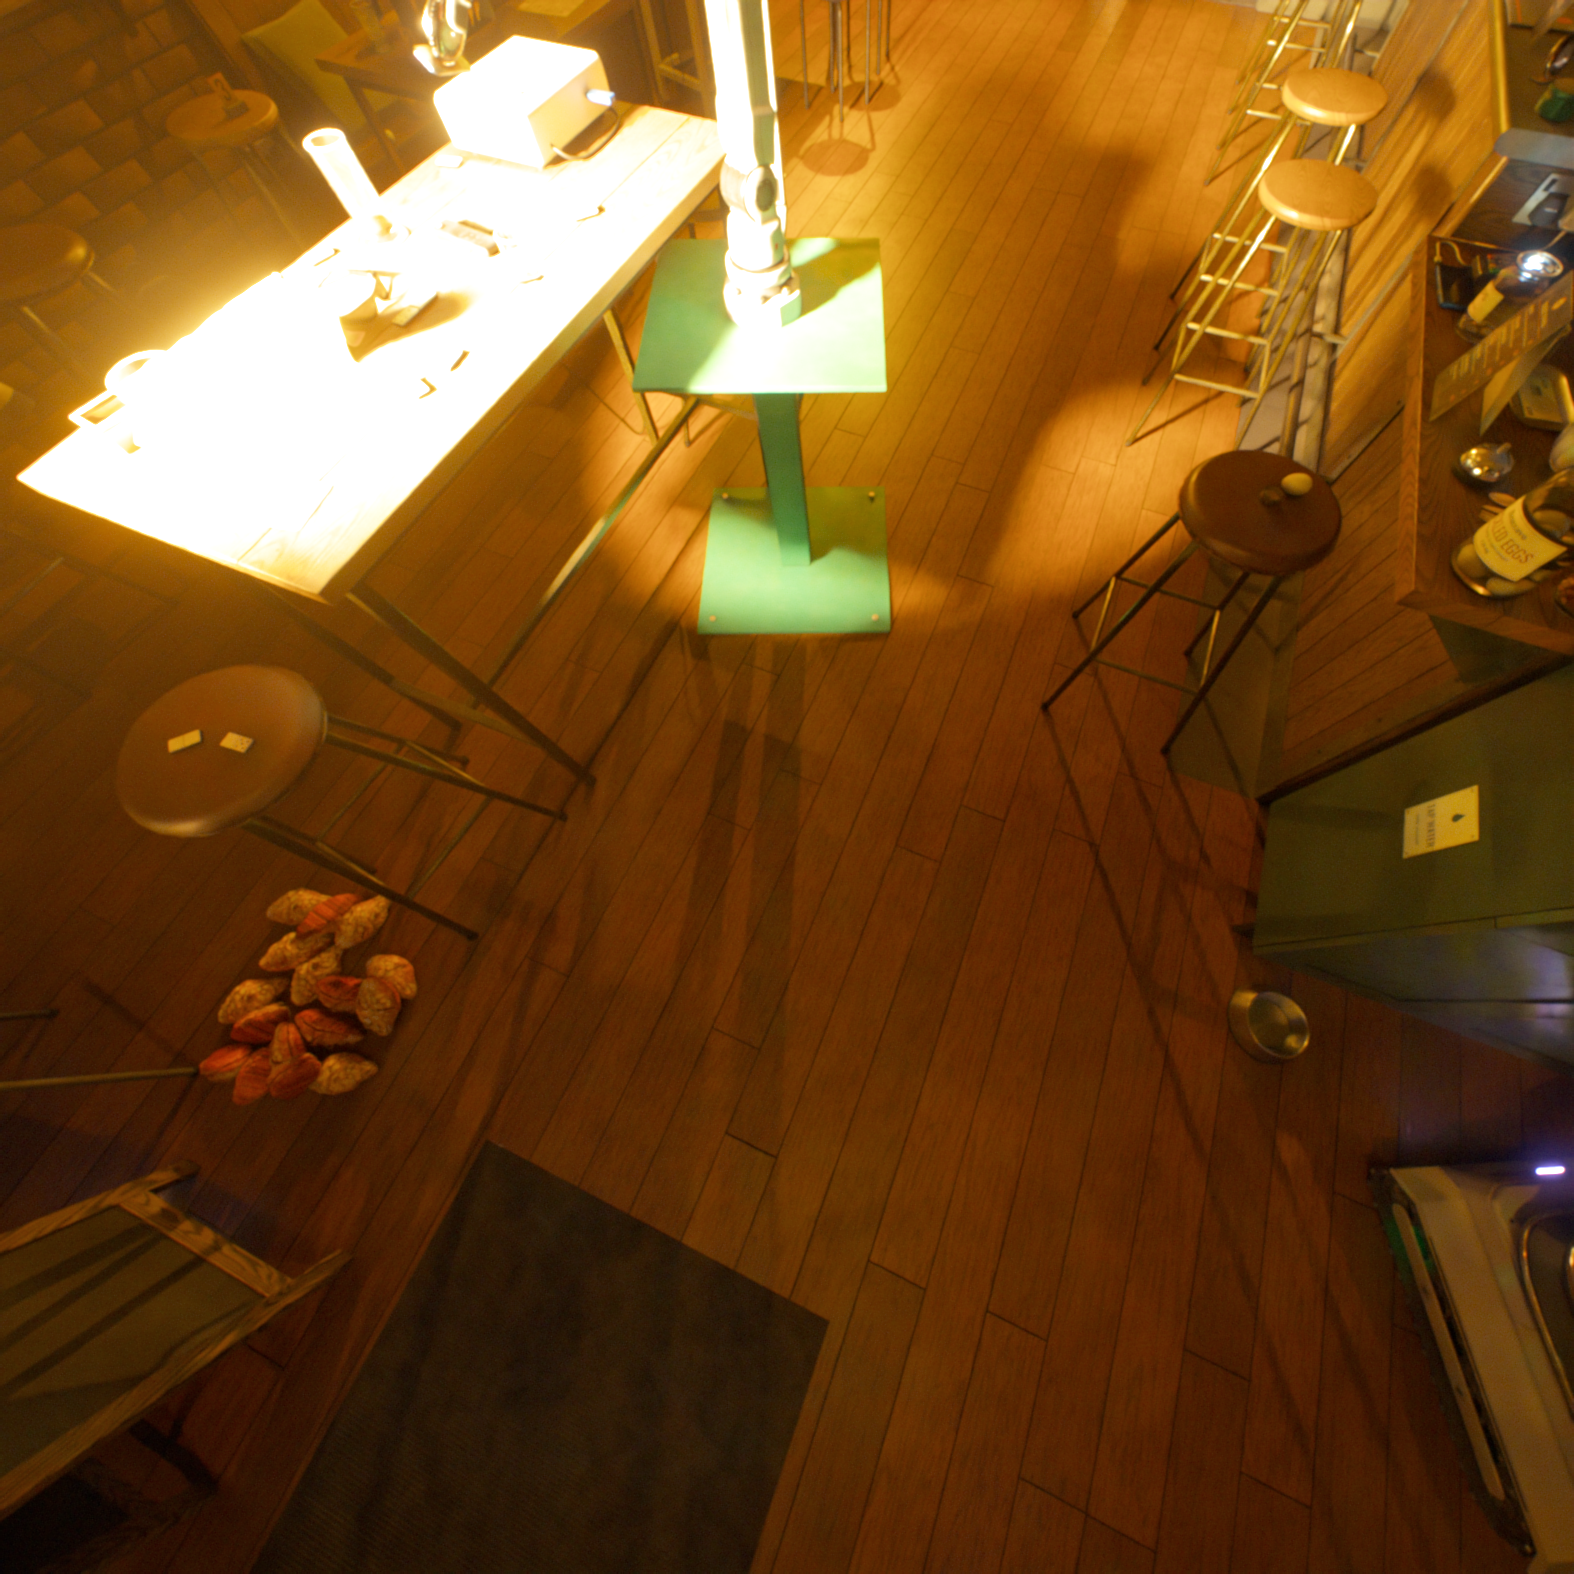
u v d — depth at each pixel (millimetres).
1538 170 1277
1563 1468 1087
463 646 1976
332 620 2018
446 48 766
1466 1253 1211
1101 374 2500
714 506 2198
